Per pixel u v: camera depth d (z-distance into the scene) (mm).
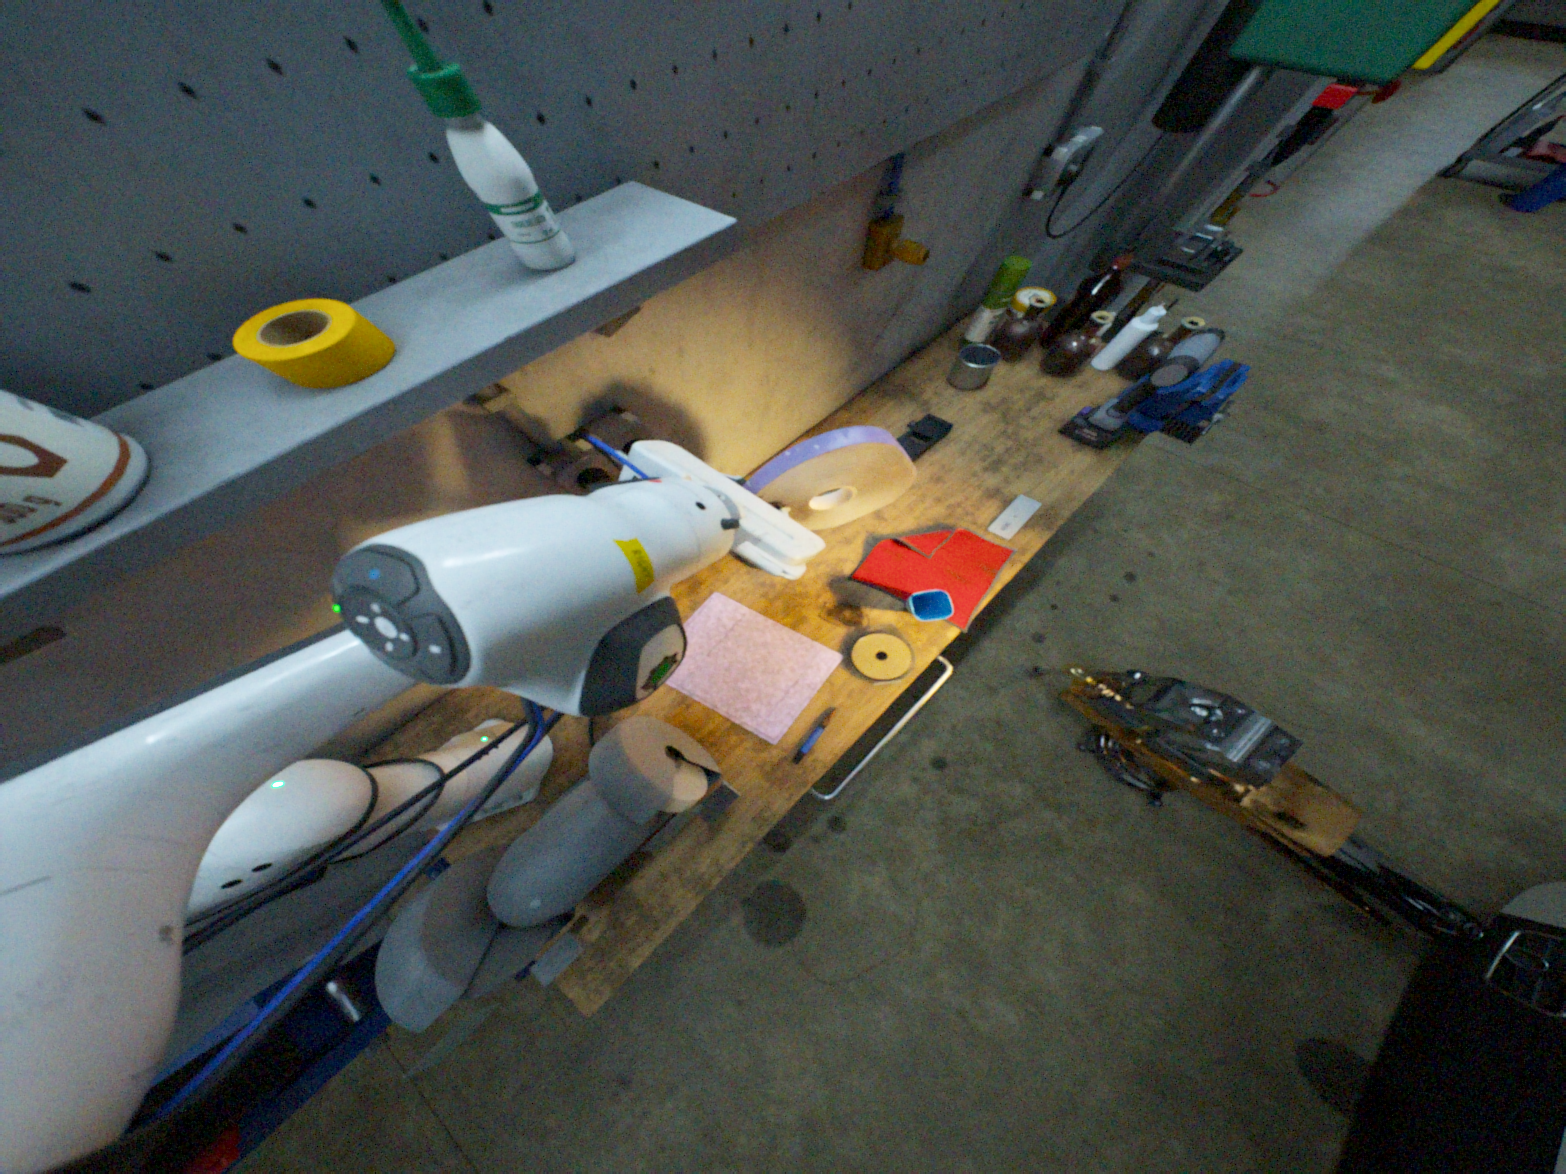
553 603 134
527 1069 1072
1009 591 1589
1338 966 1117
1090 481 762
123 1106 90
